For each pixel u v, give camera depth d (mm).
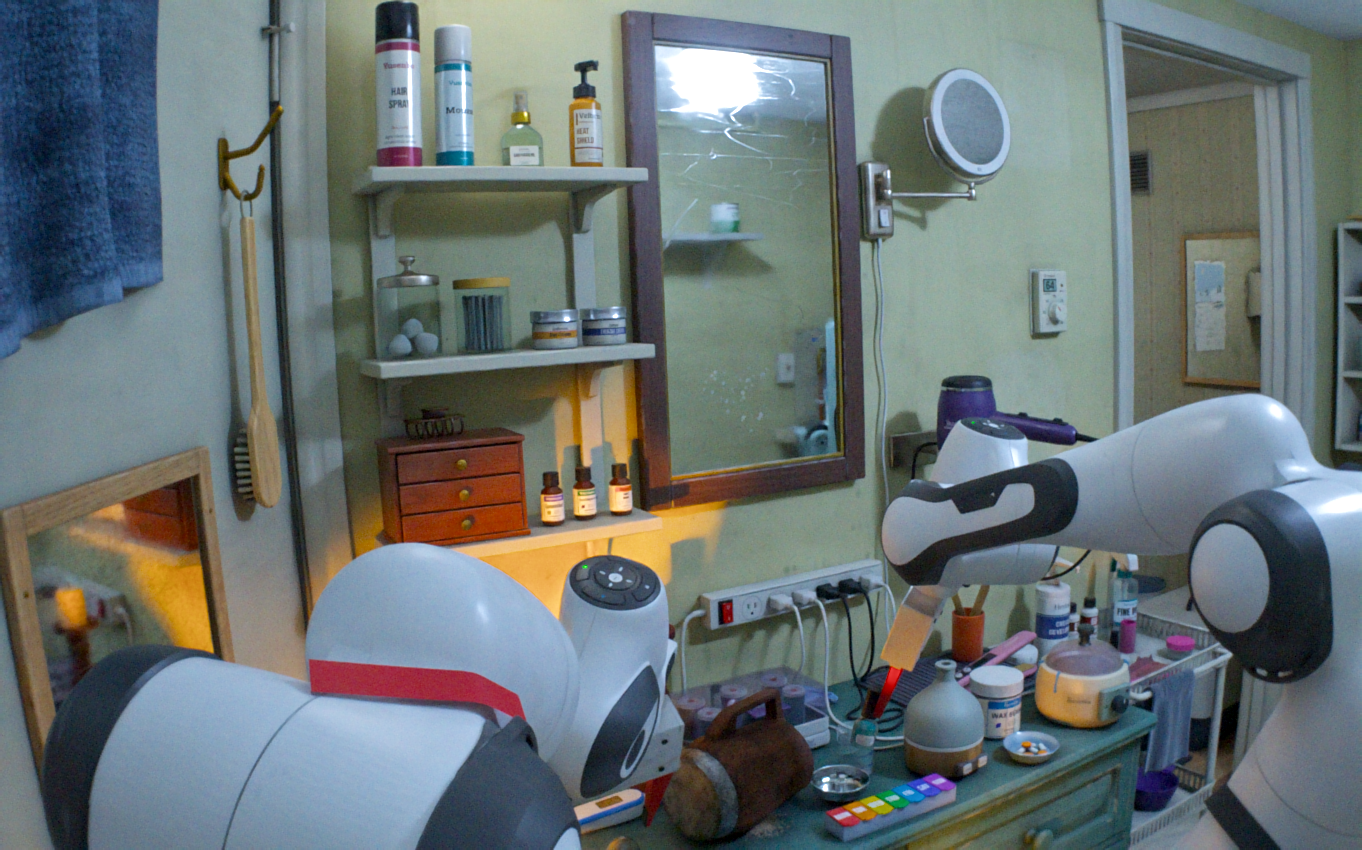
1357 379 2548
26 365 717
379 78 1175
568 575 754
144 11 865
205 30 1009
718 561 1580
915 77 1702
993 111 1657
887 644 1082
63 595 744
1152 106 3492
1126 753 1452
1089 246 1963
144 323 903
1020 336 1876
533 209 1384
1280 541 541
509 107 1352
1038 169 1872
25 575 687
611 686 708
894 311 1715
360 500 1297
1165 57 2171
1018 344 1875
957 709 1312
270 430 1109
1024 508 797
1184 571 3579
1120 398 2023
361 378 1286
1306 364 2453
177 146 962
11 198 689
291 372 1229
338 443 1261
